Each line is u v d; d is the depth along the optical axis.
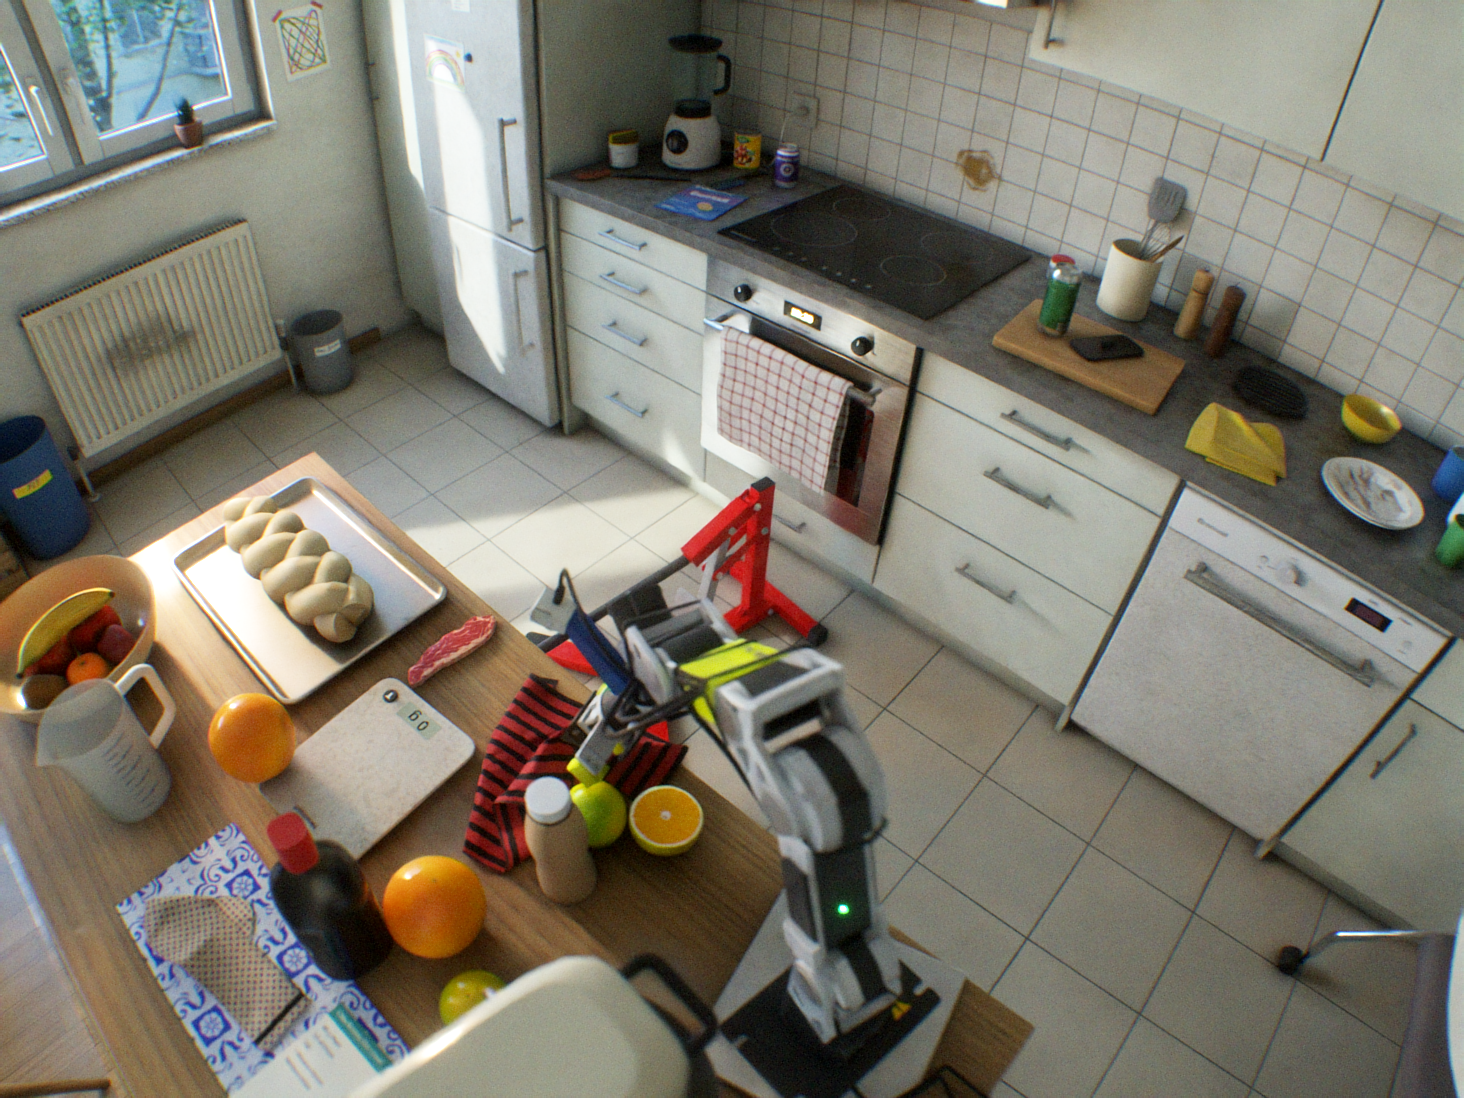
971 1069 0.763
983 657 2.283
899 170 2.256
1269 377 1.744
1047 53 1.511
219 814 0.898
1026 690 2.236
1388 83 1.136
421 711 1.008
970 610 2.137
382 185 2.987
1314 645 1.463
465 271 2.743
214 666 1.048
